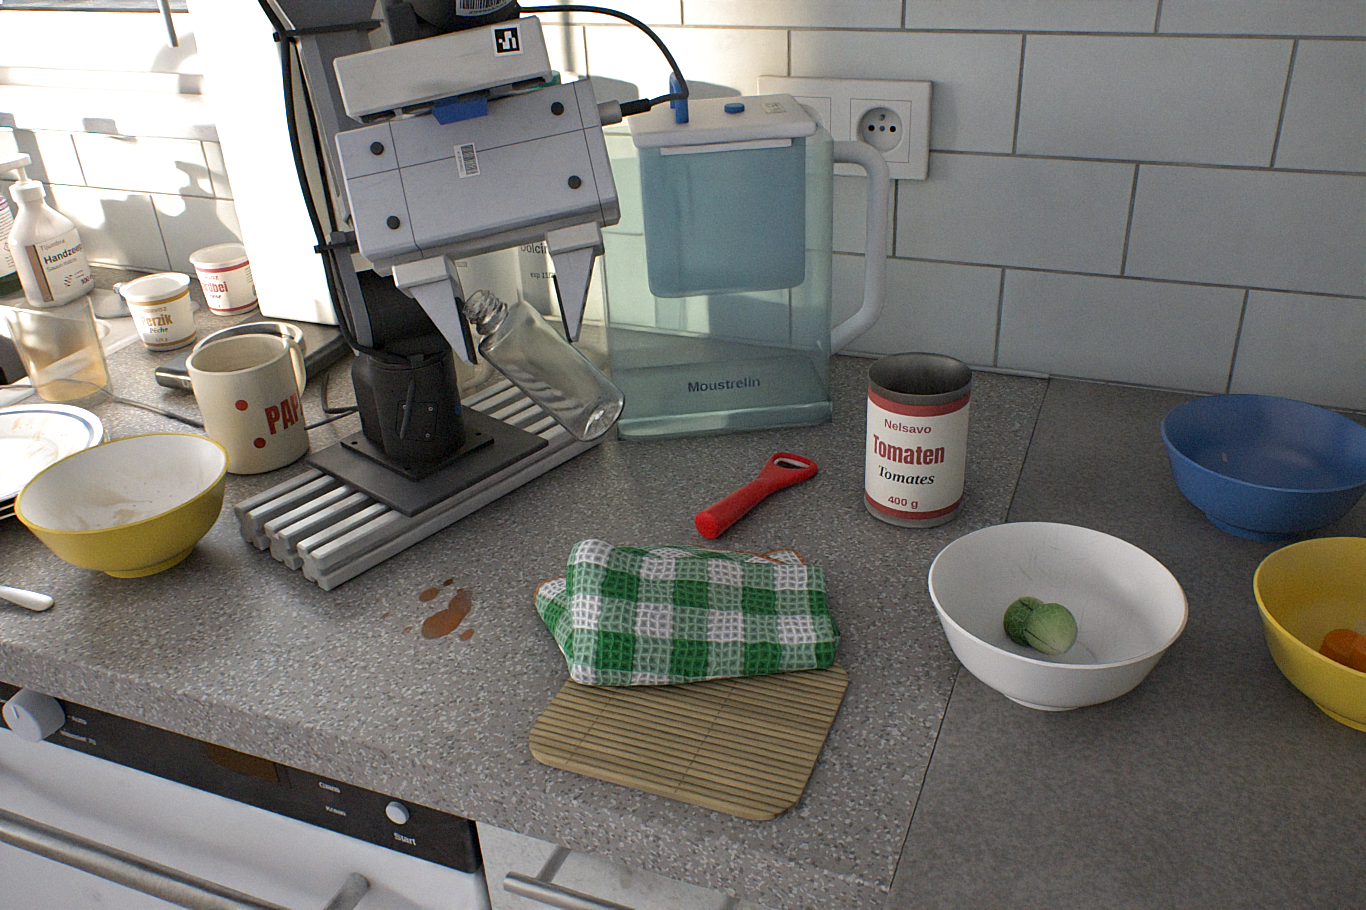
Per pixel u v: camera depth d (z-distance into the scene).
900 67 0.999
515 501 0.929
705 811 0.634
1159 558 0.820
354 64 0.499
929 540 0.853
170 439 0.918
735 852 0.614
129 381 1.168
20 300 1.382
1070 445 0.966
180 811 0.895
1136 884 0.579
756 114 0.912
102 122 1.358
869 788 0.643
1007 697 0.702
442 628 0.787
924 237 1.062
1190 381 1.032
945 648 0.745
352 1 0.831
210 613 0.816
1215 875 0.581
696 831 0.622
